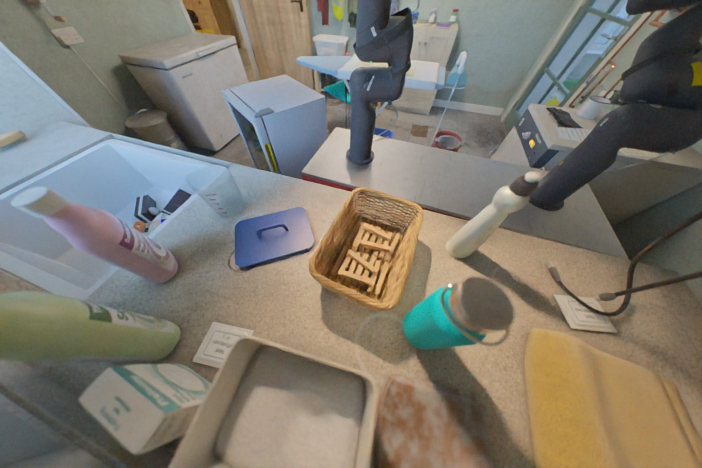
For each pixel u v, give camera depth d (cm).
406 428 29.4
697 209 81.5
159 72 160.7
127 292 41.4
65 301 22.6
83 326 22.6
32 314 20.0
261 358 28.1
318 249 36.9
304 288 42.3
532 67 235.0
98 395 21.7
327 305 40.2
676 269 82.6
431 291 42.1
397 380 32.4
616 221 105.1
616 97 110.7
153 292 41.5
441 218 54.1
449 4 219.3
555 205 66.8
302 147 126.2
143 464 24.5
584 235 61.1
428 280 43.6
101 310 25.2
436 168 80.0
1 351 18.7
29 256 58.7
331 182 76.4
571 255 47.6
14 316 19.2
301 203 56.9
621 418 29.3
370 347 36.0
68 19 140.6
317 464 22.2
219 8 413.6
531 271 45.1
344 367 22.3
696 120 42.7
